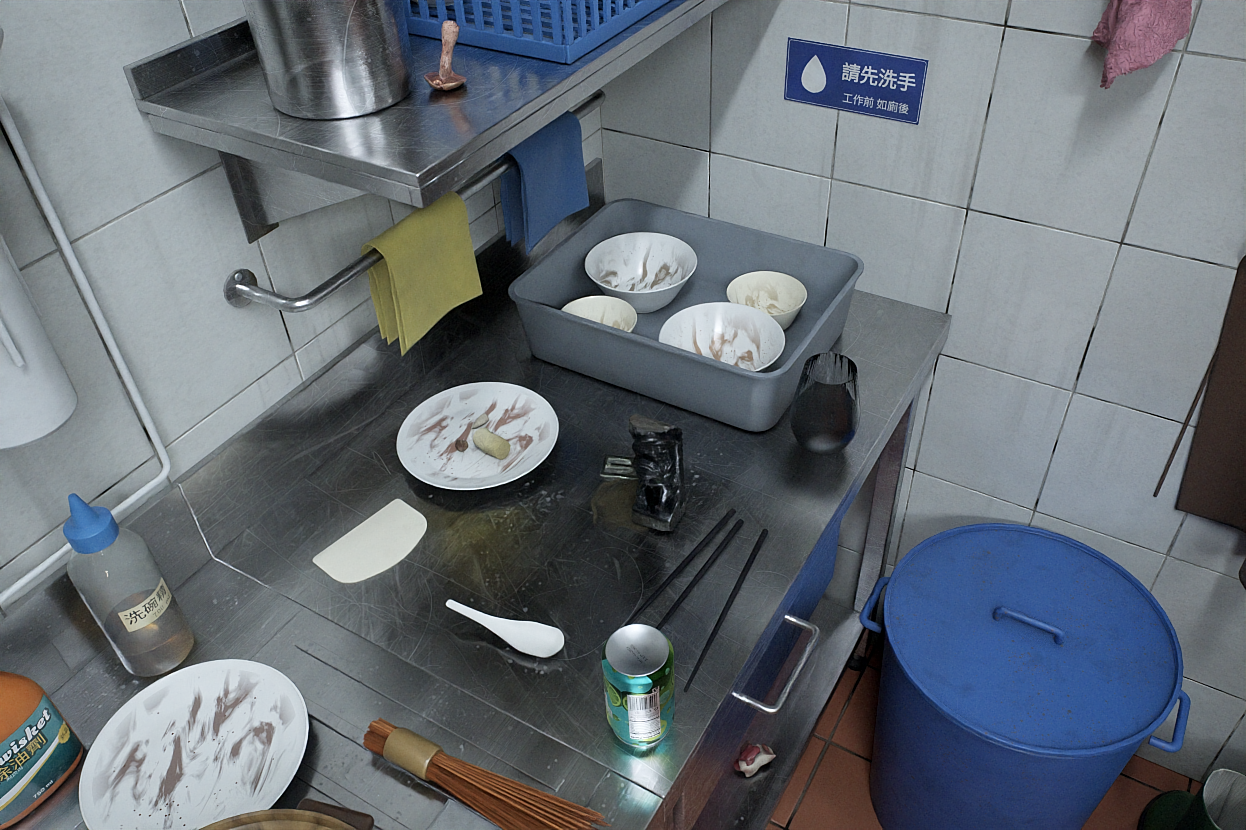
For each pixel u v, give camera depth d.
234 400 1.137
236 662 1.024
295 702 0.986
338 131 0.845
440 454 1.279
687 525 1.178
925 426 1.655
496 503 1.218
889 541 1.783
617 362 1.342
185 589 1.133
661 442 1.066
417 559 1.153
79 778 0.957
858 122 1.402
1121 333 1.383
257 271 1.107
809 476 1.232
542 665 1.035
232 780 0.938
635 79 1.553
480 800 0.891
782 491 1.214
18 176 0.848
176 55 0.928
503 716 0.991
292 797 0.934
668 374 1.303
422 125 0.848
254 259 1.098
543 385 1.390
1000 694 1.396
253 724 0.984
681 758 0.948
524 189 1.316
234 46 0.979
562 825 0.894
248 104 0.896
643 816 0.906
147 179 0.955
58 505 0.981
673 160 1.605
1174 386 1.388
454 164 0.814
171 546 1.108
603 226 1.546
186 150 0.982
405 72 0.882
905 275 1.507
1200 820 1.396
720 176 1.576
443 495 1.232
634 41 0.996
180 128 0.906
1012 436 1.577
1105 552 1.614
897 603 1.524
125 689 1.033
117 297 0.966
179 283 1.023
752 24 1.399
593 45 0.962
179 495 1.095
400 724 0.988
